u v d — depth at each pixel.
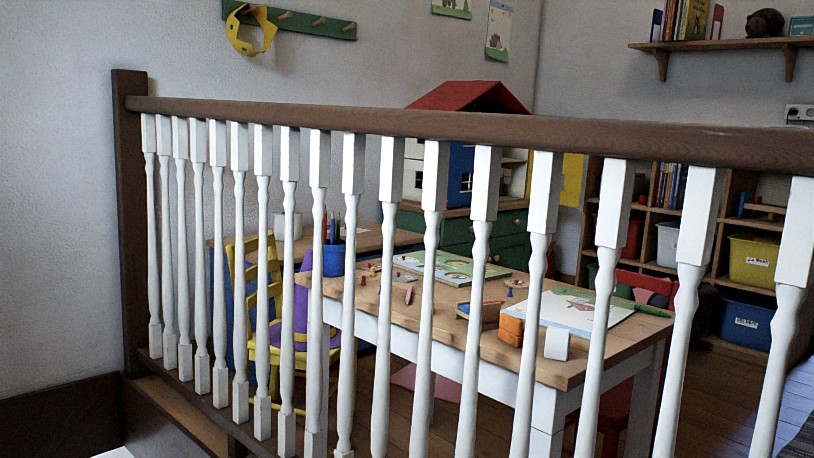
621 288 2.939
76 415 2.037
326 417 1.596
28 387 1.932
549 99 3.552
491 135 0.924
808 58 2.632
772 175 2.756
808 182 0.652
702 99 2.955
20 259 1.851
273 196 2.453
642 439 1.385
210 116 1.544
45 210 1.876
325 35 2.470
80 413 2.045
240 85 2.263
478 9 3.127
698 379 2.378
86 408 2.056
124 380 2.098
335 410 1.985
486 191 0.962
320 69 2.503
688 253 0.750
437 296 1.395
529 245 3.134
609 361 1.095
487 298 1.400
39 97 1.810
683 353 0.777
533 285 0.925
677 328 0.776
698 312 2.446
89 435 2.080
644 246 2.818
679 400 0.791
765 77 2.755
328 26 2.472
